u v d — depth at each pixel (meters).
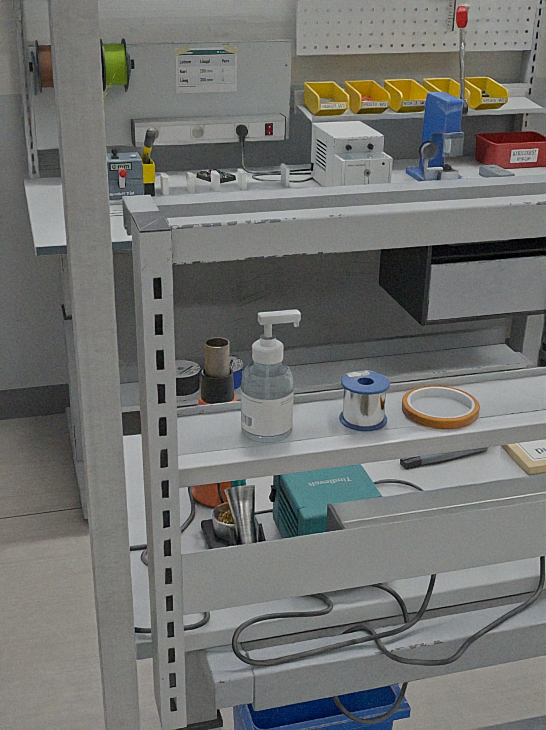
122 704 1.166
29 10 3.010
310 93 3.188
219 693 1.192
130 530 1.415
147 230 0.920
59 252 2.564
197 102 3.182
